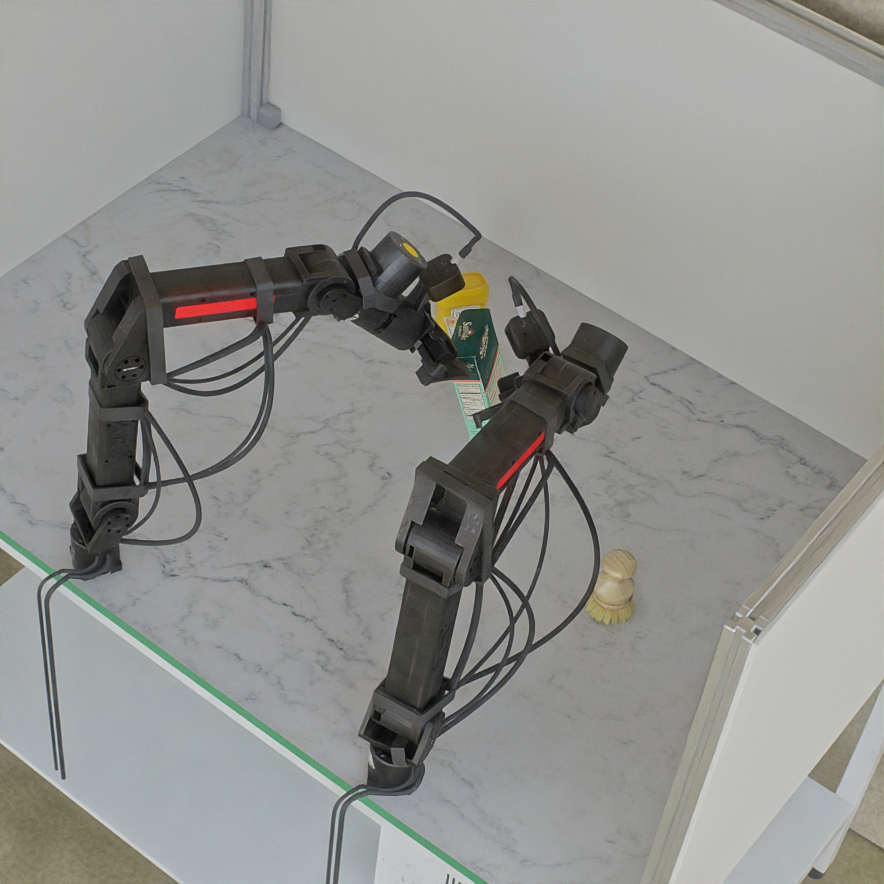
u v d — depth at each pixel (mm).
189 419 2716
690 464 2743
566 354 2285
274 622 2495
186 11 2905
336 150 3126
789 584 1786
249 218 3007
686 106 2627
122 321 2226
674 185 2721
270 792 3073
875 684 2486
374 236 3003
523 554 2607
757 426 2805
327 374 2797
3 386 2727
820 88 2470
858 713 3212
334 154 3128
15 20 2598
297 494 2642
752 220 2667
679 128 2657
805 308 2696
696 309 2828
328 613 2513
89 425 2376
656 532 2654
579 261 2924
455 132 2934
